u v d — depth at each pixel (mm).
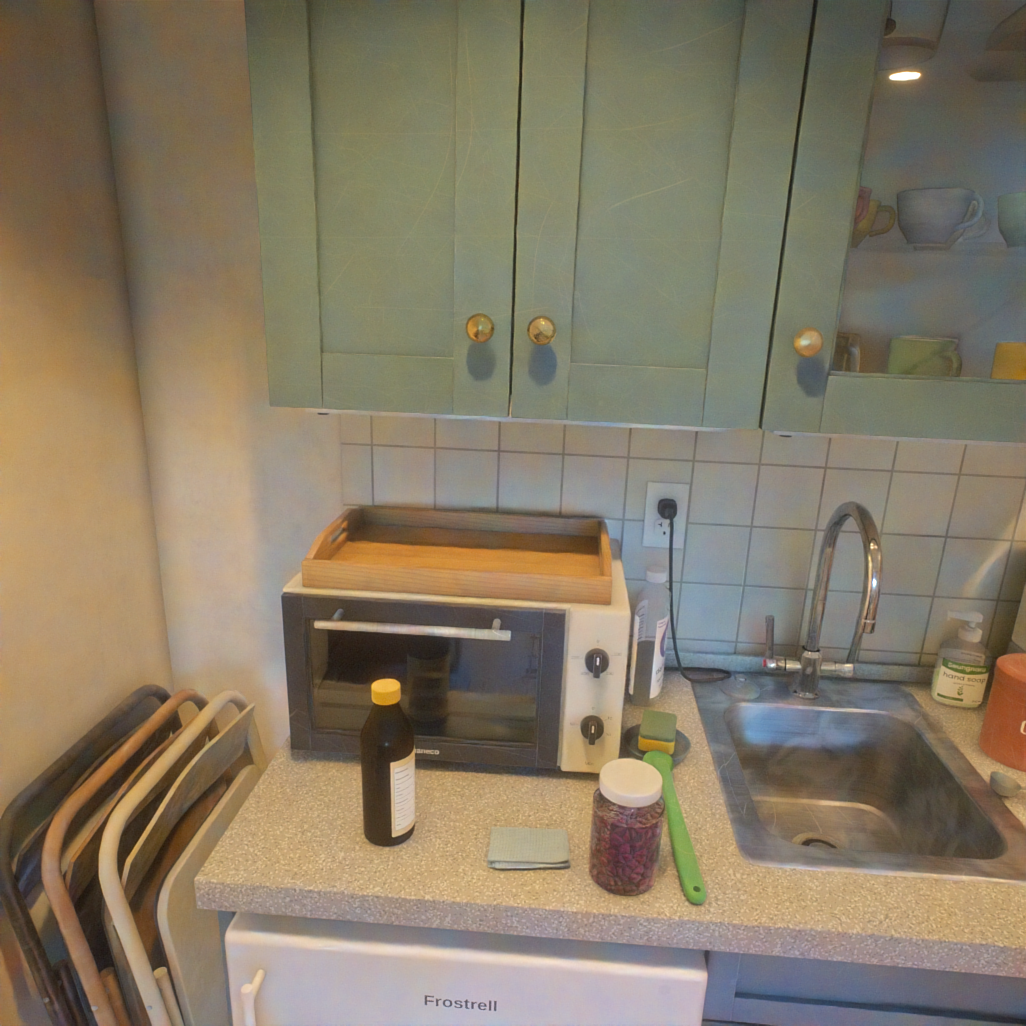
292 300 923
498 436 1263
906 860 900
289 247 904
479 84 840
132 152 1174
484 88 841
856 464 1239
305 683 1001
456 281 904
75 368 1116
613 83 839
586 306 911
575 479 1276
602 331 919
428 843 901
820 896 843
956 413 914
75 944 989
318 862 863
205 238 1205
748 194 856
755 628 1336
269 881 833
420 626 922
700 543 1296
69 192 1083
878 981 873
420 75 848
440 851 888
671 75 833
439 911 822
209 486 1329
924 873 879
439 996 858
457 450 1274
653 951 853
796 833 1196
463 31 826
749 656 1343
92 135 1127
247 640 1415
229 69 1131
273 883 830
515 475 1281
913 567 1285
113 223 1188
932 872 881
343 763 1045
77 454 1132
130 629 1297
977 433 919
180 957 1069
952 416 915
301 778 1010
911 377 908
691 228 878
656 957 845
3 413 980
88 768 1201
